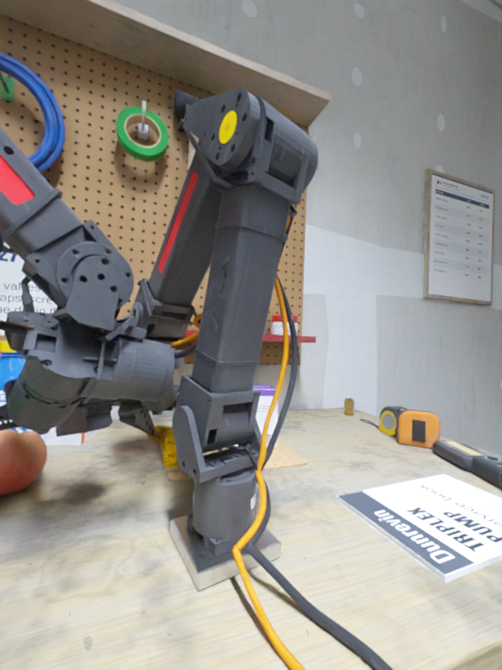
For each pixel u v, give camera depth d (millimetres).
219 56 721
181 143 790
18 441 374
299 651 198
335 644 204
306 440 630
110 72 730
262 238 265
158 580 251
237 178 271
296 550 292
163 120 774
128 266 272
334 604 234
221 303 270
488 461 471
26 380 251
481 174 1277
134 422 494
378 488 414
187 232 333
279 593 242
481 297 1247
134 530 314
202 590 242
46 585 243
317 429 716
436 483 438
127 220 739
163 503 367
